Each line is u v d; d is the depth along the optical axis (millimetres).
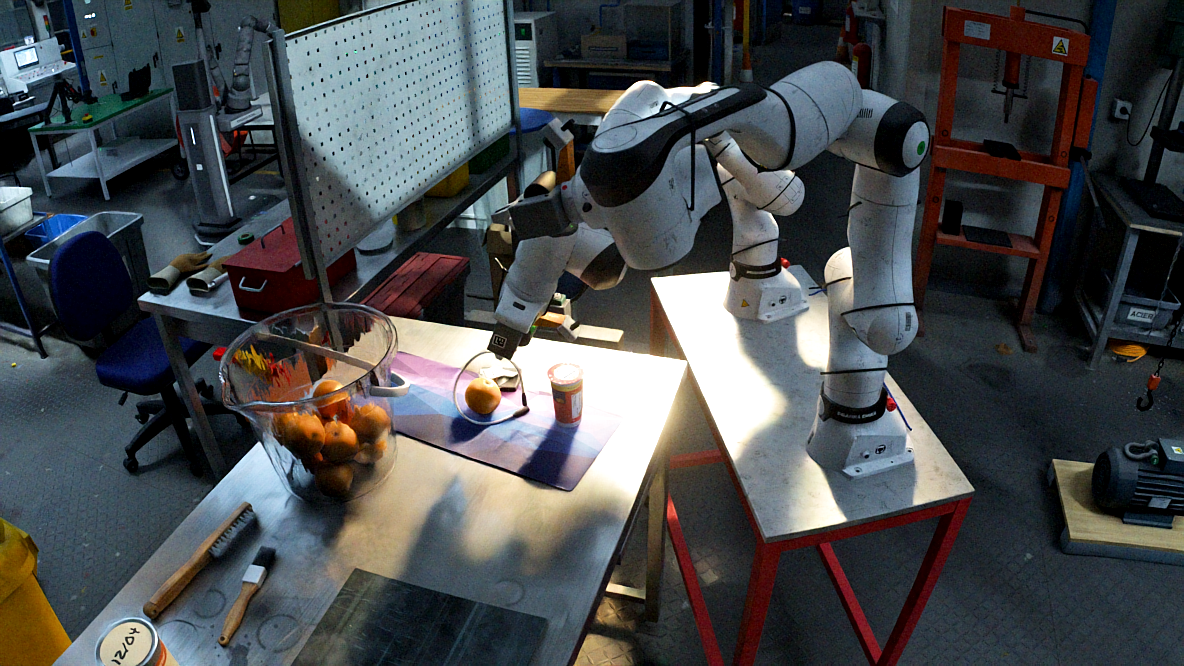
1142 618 1737
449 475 1288
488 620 1002
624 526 1171
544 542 1144
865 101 952
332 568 1097
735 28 8431
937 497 1227
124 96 5756
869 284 1112
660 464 1657
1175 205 2496
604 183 784
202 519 1181
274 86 1464
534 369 1565
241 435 2795
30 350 3418
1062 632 1753
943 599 1954
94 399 3011
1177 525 1936
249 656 935
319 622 991
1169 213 2430
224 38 5685
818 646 1877
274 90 1468
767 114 848
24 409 2934
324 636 969
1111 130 2827
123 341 2548
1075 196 2987
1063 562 1984
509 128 2709
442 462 1318
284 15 5418
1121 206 2579
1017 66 2651
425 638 973
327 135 1705
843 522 1203
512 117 2731
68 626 1892
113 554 2188
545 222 944
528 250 1186
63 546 2196
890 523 1231
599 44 4654
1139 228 2466
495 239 3177
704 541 2271
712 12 5218
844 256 1240
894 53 3702
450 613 1013
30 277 4285
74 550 2185
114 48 6149
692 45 4961
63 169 5863
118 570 2126
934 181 3026
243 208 4318
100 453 2671
